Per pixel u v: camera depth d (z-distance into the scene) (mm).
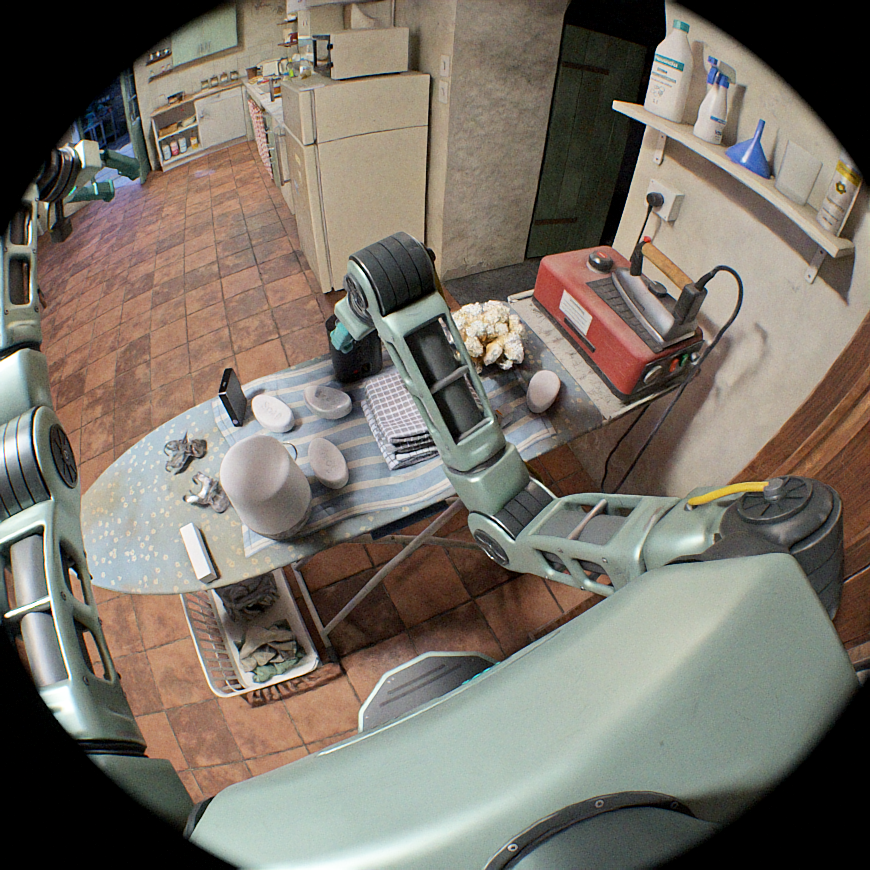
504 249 2388
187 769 964
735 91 535
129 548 605
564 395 837
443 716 136
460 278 2404
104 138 5419
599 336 823
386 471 727
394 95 1488
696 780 90
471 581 1491
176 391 1883
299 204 2033
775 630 119
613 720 110
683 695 110
